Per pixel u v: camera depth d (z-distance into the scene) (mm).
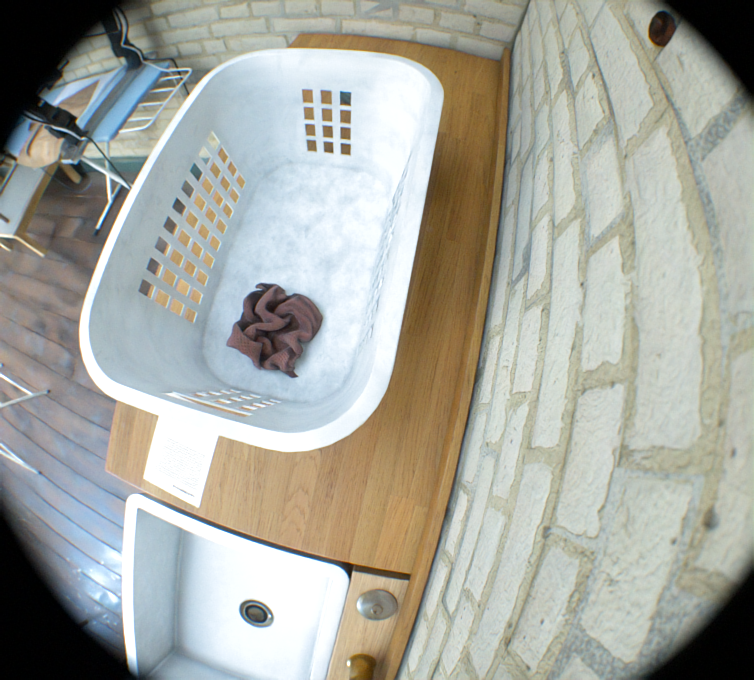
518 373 404
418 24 807
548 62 454
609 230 259
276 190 710
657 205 187
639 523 147
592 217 293
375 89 542
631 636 108
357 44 856
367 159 696
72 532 1241
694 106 140
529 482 298
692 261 151
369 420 617
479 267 664
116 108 823
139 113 1266
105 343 384
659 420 158
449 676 278
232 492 572
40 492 1267
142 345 461
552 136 431
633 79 207
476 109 801
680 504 123
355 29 852
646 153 200
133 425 585
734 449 101
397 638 477
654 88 181
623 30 211
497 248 670
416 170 425
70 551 1207
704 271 142
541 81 494
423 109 500
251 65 495
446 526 530
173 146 446
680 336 155
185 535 753
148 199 429
